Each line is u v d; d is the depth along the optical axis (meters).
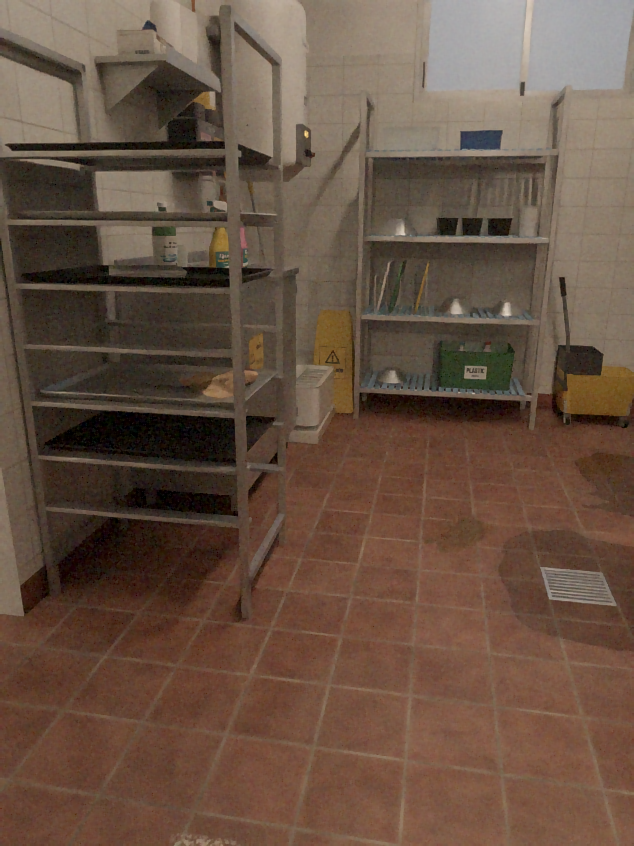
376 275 3.534
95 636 1.763
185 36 2.291
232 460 1.752
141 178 2.399
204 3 2.897
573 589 2.011
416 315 3.495
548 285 3.327
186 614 1.865
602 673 1.635
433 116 3.602
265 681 1.596
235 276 1.558
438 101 3.620
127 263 2.286
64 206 1.923
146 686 1.575
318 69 3.634
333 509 2.557
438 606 1.915
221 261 2.237
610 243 3.635
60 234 1.912
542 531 2.389
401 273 3.543
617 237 3.619
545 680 1.608
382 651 1.711
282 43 2.887
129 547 2.245
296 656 1.689
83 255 2.042
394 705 1.520
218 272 1.994
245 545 1.777
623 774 1.335
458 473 2.938
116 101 2.096
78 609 1.885
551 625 1.829
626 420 3.618
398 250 3.849
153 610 1.883
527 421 3.723
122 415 2.186
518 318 3.464
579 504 2.623
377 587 2.012
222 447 1.884
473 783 1.310
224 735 1.427
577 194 3.591
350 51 3.579
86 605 1.904
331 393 3.636
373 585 2.023
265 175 3.091
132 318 2.268
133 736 1.422
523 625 1.828
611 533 2.378
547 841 1.188
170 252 2.247
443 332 3.946
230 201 1.507
